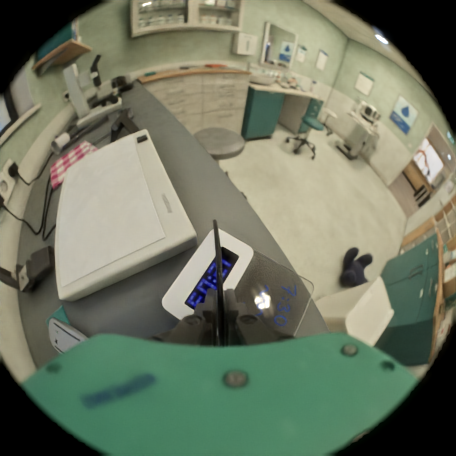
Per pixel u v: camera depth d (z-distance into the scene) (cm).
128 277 17.9
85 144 32.4
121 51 56.3
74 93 27.3
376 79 75.4
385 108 103.7
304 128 197.0
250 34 74.1
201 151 29.7
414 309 28.1
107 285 16.1
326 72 142.9
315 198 144.9
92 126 37.2
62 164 28.1
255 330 5.7
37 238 18.5
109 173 21.6
